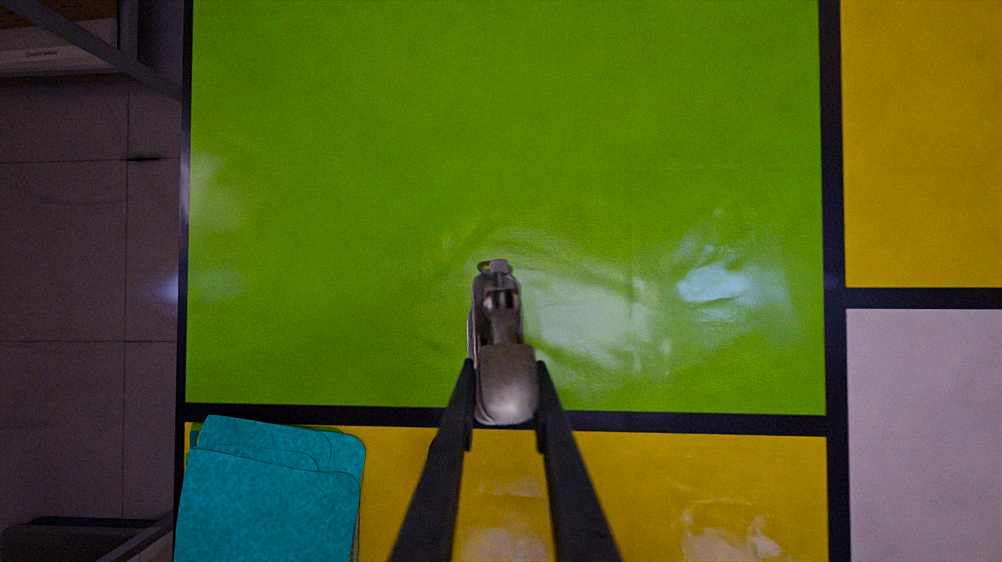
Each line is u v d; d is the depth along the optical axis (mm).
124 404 1196
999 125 348
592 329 365
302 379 381
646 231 364
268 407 382
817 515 349
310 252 384
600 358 364
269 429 371
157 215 1204
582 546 78
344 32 387
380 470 374
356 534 367
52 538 1099
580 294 367
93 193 1219
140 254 1205
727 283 359
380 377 376
